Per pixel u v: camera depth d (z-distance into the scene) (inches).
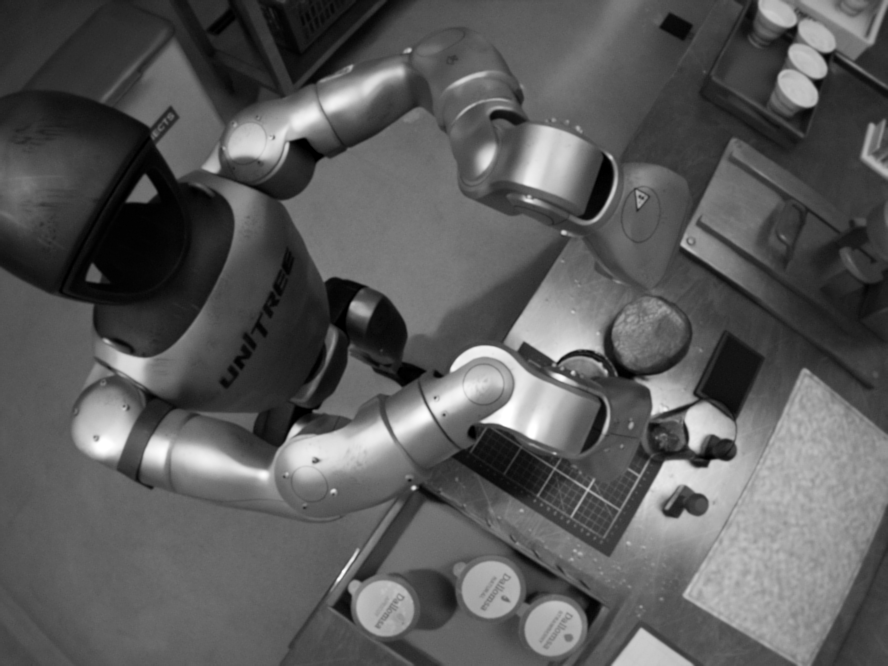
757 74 29.60
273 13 54.21
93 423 13.62
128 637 52.10
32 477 57.03
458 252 62.49
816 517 22.88
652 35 70.65
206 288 15.09
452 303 60.96
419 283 61.68
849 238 24.51
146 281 12.40
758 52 30.11
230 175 16.20
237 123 15.98
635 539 23.34
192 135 53.01
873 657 19.20
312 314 22.00
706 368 24.99
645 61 69.30
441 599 22.80
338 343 29.43
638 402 14.82
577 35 70.67
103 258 12.68
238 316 16.23
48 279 8.56
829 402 24.32
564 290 26.43
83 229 8.43
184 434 13.88
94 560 54.43
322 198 64.87
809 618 21.62
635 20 71.47
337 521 55.34
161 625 52.53
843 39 29.50
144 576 53.99
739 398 24.33
